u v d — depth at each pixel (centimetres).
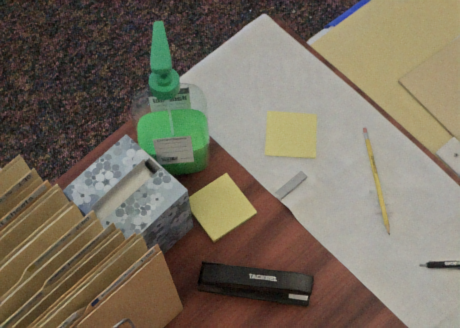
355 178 97.6
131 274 70.2
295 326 92.8
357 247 95.3
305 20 226.7
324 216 96.3
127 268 74.5
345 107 100.2
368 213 96.4
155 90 78.2
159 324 89.5
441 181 97.7
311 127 99.2
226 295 93.7
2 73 221.6
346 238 95.6
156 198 83.2
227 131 99.2
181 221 90.4
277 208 96.6
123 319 72.9
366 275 94.4
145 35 224.9
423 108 112.3
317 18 226.9
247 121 99.6
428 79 113.0
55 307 68.9
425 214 96.5
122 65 222.1
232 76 101.3
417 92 112.4
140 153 84.6
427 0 117.5
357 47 114.9
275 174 97.7
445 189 97.4
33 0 228.5
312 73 101.5
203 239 95.5
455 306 93.5
